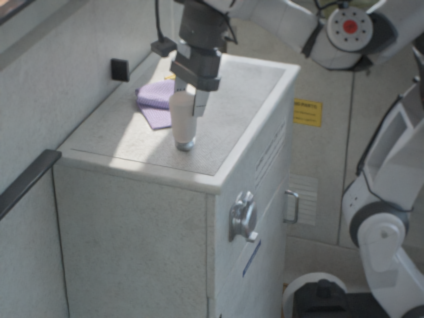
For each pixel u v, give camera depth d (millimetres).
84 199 1792
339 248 2778
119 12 1929
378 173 2026
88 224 1827
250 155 1827
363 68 1583
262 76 1999
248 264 1997
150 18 2094
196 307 1838
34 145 1705
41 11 1701
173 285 1829
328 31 1496
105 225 1810
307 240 2812
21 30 1648
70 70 1776
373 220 2048
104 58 1909
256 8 1542
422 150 1949
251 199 1770
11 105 1593
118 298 1914
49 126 1745
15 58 1578
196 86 1635
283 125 2044
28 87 1636
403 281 2205
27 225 1747
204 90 1635
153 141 1782
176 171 1691
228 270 1852
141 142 1780
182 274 1802
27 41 1636
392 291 2224
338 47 1499
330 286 2486
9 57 1583
